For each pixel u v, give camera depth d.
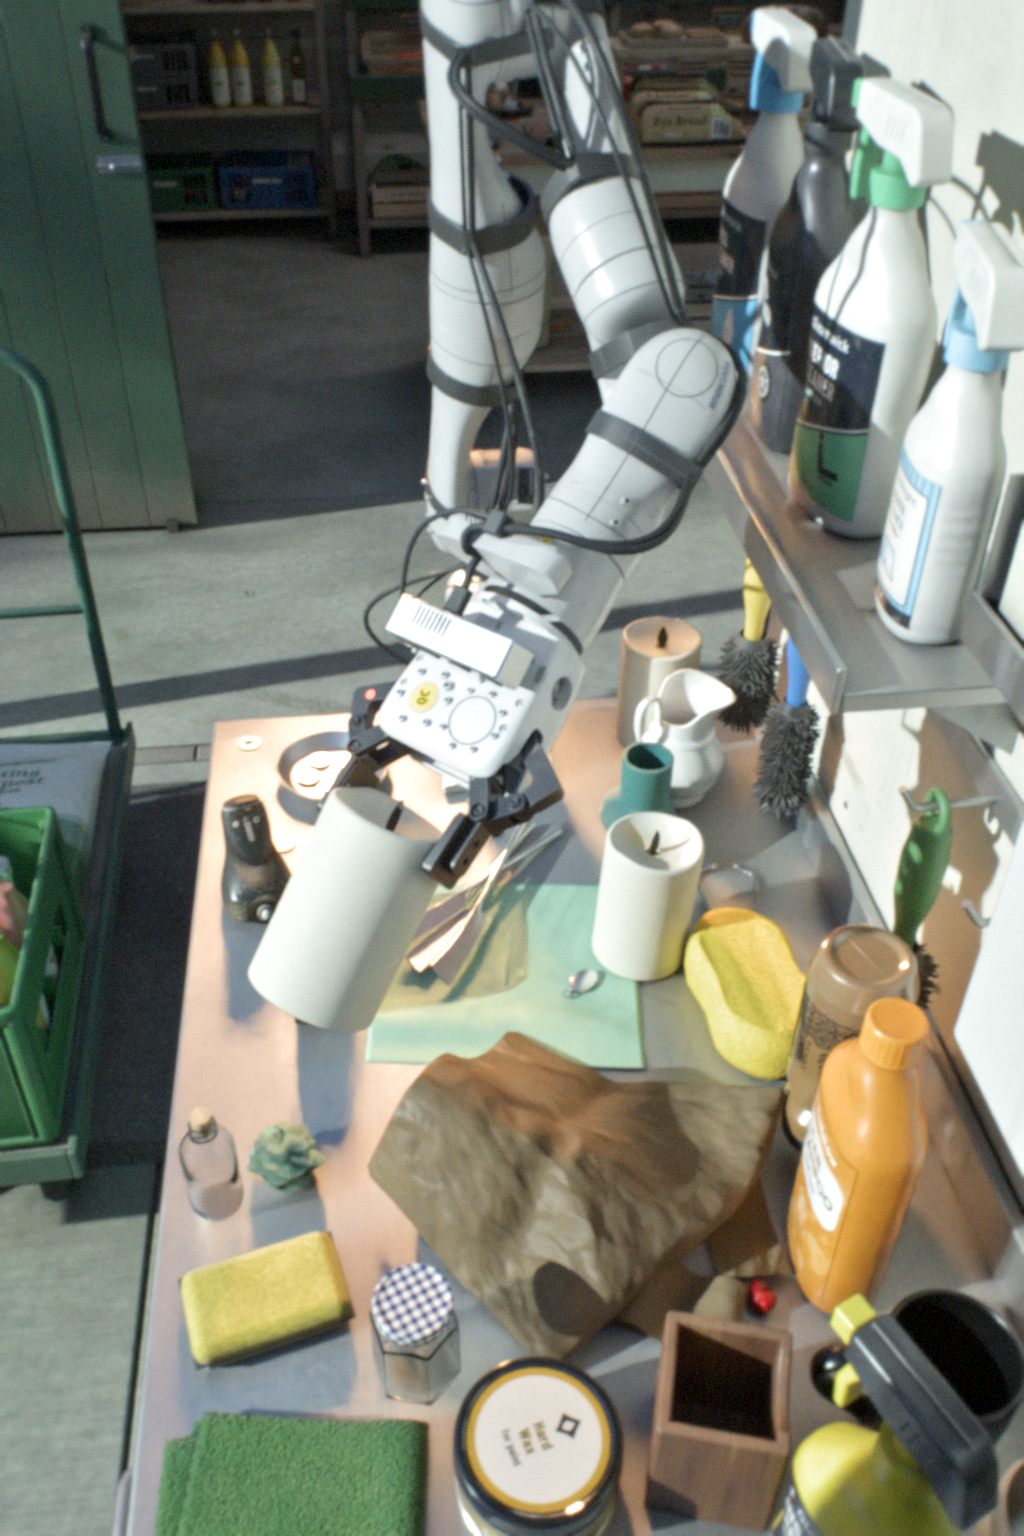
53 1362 1.791
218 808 1.338
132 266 3.212
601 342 0.862
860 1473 0.641
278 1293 0.892
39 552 3.555
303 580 3.438
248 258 5.538
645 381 0.801
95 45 2.917
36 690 3.042
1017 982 0.616
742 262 1.061
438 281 1.032
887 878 1.112
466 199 0.964
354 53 5.375
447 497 1.167
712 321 1.139
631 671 1.357
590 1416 0.801
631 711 1.384
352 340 4.793
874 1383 0.609
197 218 5.649
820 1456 0.675
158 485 3.564
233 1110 1.044
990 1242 0.929
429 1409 0.858
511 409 1.095
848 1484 0.647
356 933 0.757
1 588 3.406
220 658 3.147
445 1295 0.835
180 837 2.642
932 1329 0.831
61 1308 1.853
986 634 0.711
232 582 3.430
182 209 5.663
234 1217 0.969
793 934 1.195
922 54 0.946
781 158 1.016
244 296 5.166
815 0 5.410
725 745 1.419
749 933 1.124
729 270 1.087
